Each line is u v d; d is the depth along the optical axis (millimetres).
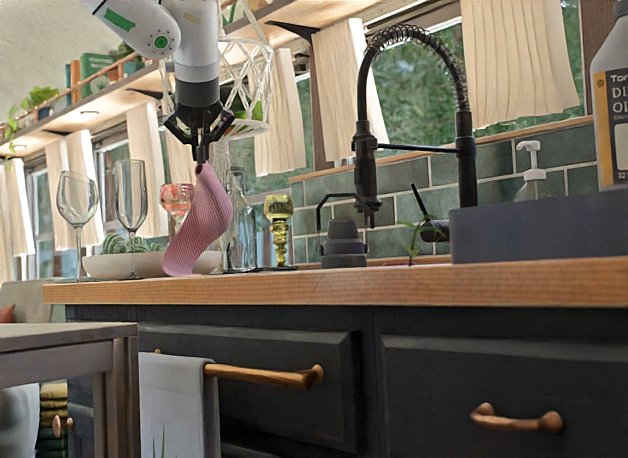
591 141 1415
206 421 1135
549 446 737
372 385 957
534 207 818
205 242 1547
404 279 856
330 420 987
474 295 780
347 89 1883
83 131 3096
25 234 3696
